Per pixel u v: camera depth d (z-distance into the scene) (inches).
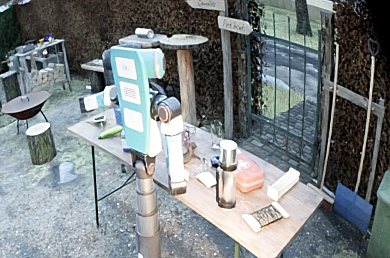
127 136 71.54
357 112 87.32
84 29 238.87
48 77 238.43
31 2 298.79
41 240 126.15
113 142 96.34
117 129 97.69
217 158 75.71
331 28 76.83
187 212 117.18
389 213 63.36
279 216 57.66
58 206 139.30
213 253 100.24
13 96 267.06
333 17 74.59
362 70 74.40
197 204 67.62
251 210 62.09
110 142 96.76
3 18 335.05
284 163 124.49
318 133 102.65
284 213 57.82
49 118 216.70
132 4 180.19
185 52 134.60
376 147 72.14
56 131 197.31
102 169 152.24
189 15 153.40
